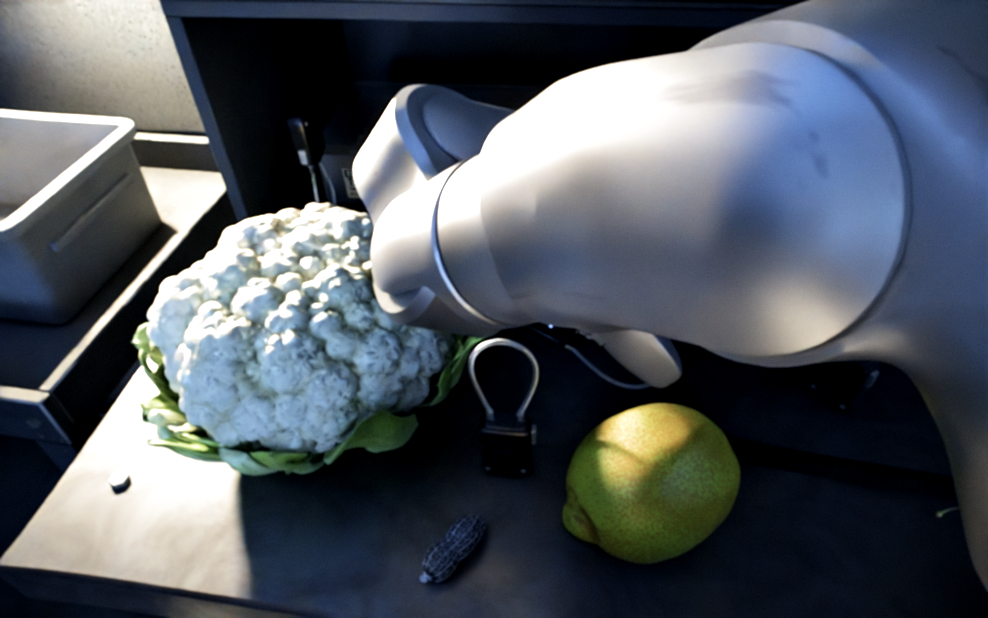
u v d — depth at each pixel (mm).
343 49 734
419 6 420
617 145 139
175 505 388
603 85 144
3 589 1105
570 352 466
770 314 123
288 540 370
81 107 880
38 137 708
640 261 140
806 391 435
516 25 696
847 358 123
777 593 339
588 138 145
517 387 444
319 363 331
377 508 382
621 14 405
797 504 376
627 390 439
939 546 355
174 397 380
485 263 189
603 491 319
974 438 105
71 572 360
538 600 341
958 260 104
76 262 632
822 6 117
